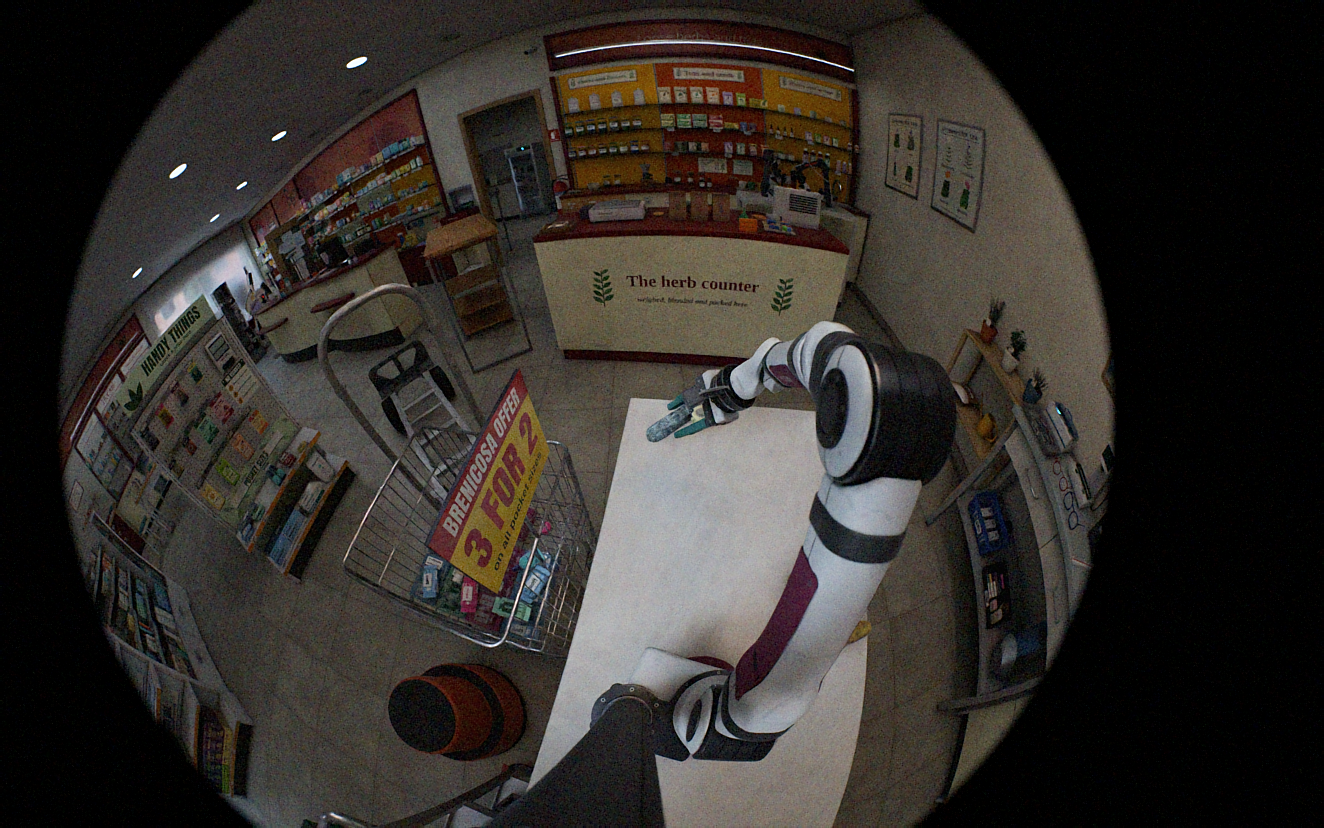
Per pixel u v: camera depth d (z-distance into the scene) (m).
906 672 0.604
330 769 0.540
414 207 3.590
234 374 1.138
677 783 0.286
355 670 0.999
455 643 1.134
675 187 2.613
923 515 1.065
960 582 0.728
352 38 0.781
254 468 1.295
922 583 0.846
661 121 2.244
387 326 2.893
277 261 3.680
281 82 0.744
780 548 0.564
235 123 0.747
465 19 1.200
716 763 0.301
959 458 1.117
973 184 0.572
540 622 0.766
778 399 1.812
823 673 0.124
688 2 1.170
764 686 0.142
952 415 0.082
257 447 1.324
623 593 0.569
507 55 1.973
